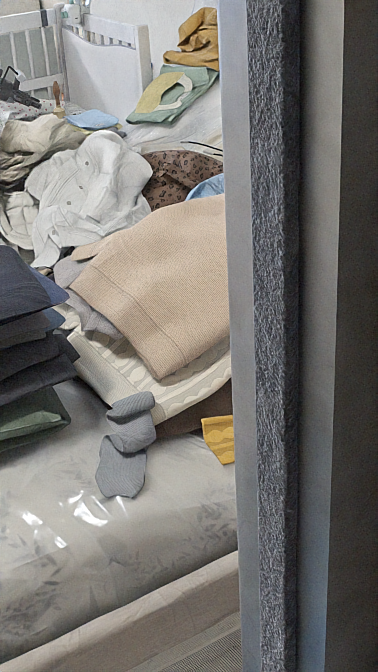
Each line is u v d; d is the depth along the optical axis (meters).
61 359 1.426
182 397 1.481
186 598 1.355
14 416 1.389
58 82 3.648
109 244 1.612
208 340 1.496
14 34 3.493
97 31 3.307
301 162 0.108
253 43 0.104
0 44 3.480
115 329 1.529
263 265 0.117
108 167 1.961
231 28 0.111
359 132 0.101
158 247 1.576
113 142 2.009
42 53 3.586
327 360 0.116
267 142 0.108
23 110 3.416
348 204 0.105
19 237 1.997
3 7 4.879
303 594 0.142
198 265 1.542
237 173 0.121
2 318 1.291
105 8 4.358
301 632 0.147
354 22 0.094
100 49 3.307
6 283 1.375
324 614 0.138
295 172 0.108
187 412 1.525
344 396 0.118
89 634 1.281
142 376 1.531
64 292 1.405
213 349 1.553
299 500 0.134
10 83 3.237
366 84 0.099
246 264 0.126
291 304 0.116
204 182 1.989
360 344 0.116
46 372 1.400
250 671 0.171
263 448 0.133
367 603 0.143
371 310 0.114
